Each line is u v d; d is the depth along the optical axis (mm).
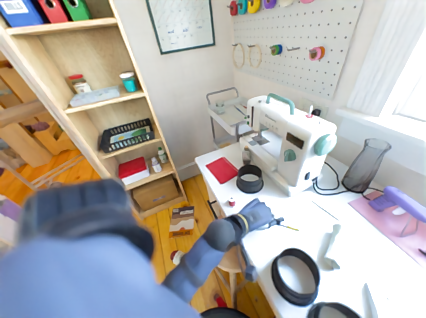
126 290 126
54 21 688
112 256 137
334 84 680
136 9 975
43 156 2314
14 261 98
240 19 1083
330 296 409
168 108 1357
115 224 158
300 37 747
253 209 474
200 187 1714
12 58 862
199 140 1654
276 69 942
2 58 2261
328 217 565
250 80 1245
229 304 978
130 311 108
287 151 559
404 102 563
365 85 590
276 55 908
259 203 495
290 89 926
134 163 1301
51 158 2453
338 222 548
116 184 222
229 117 1171
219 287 1046
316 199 624
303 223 558
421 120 551
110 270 127
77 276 100
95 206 183
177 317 162
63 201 179
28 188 1981
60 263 101
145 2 976
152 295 152
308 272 452
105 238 147
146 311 125
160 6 1007
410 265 440
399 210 498
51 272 94
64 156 2473
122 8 949
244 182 659
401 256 458
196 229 1362
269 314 927
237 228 411
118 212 188
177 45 1149
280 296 419
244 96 1402
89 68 999
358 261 459
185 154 1671
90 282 104
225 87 1475
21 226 158
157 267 1173
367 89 586
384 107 559
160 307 151
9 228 1399
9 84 2220
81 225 155
